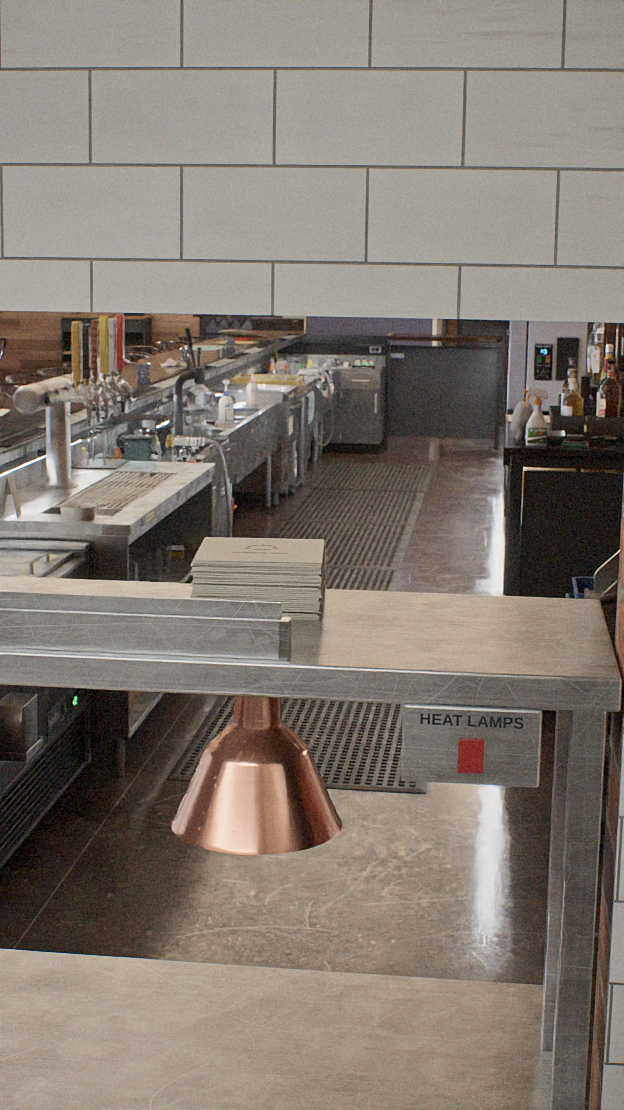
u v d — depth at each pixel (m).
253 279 1.323
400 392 14.840
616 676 1.355
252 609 1.397
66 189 1.327
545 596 6.274
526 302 1.300
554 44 1.260
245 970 1.910
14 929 4.260
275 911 4.408
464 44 1.268
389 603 1.625
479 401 14.768
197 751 5.807
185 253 1.325
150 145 1.312
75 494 5.958
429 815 5.183
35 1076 1.654
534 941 4.236
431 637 1.483
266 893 4.531
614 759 1.446
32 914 4.359
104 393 5.972
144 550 6.879
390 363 14.802
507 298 1.301
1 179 1.332
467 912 4.419
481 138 1.280
